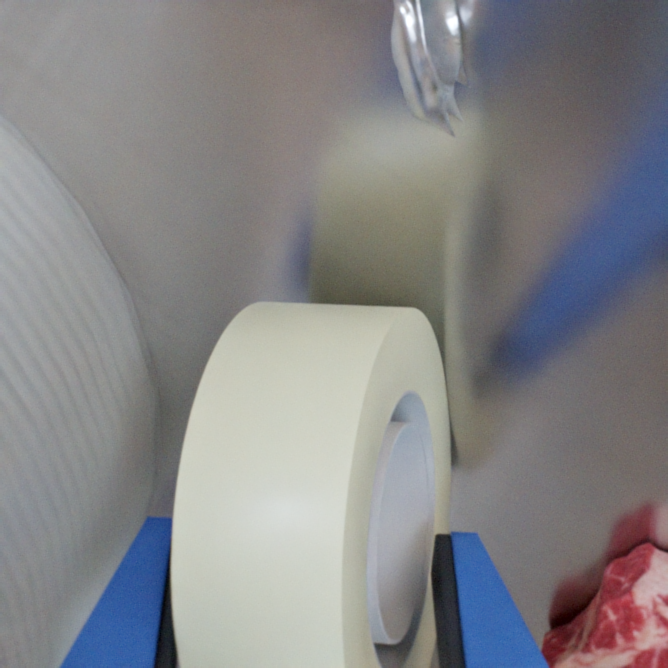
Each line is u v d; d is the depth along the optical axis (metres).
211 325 0.203
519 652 0.166
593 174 0.179
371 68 0.177
